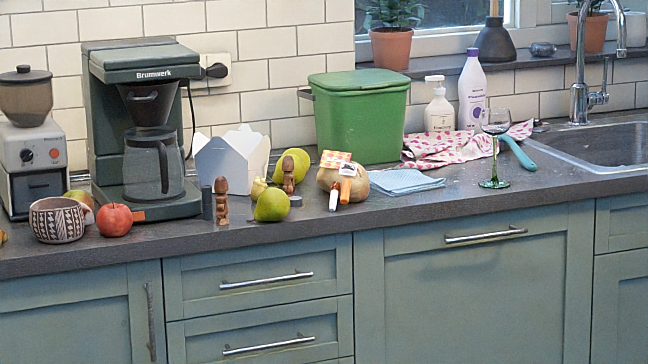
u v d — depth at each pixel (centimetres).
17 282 246.5
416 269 278.8
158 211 262.0
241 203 276.0
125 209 254.2
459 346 287.6
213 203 276.5
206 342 264.8
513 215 283.5
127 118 274.2
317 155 316.1
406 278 278.4
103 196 270.4
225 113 316.2
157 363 261.1
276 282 267.3
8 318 248.4
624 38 316.8
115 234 253.4
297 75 320.6
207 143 279.2
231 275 263.2
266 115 320.2
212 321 263.3
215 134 316.6
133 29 302.9
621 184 289.6
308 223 263.6
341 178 272.5
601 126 340.1
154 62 256.1
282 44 317.2
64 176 270.7
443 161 305.3
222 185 258.6
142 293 256.3
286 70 319.3
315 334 273.6
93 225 262.7
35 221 249.2
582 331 298.0
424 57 350.8
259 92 318.1
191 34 308.3
